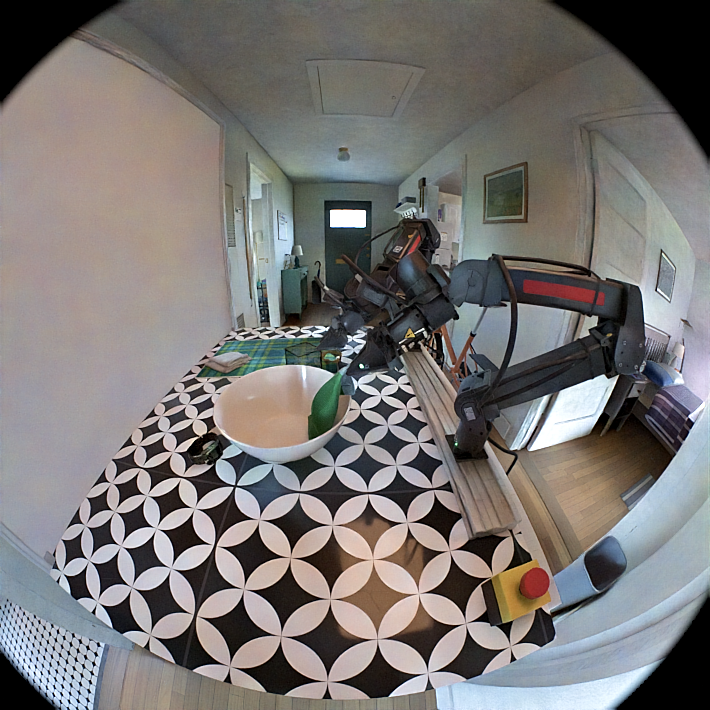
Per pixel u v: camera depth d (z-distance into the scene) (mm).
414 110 1134
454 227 3747
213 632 167
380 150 2100
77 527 226
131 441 449
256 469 420
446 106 972
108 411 397
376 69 674
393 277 348
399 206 3176
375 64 623
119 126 209
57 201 165
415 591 229
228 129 1136
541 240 937
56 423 249
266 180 2302
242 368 761
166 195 492
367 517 338
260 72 657
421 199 2713
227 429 416
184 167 524
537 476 1108
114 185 294
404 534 308
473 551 266
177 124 394
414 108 1103
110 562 203
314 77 773
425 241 637
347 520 335
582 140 368
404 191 3389
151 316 546
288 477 408
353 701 318
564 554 646
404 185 3333
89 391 342
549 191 742
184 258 665
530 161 775
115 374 423
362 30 339
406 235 592
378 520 333
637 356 149
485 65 395
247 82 736
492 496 315
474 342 1884
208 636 160
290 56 545
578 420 1195
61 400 266
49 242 185
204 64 441
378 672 137
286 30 321
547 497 964
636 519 324
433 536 299
